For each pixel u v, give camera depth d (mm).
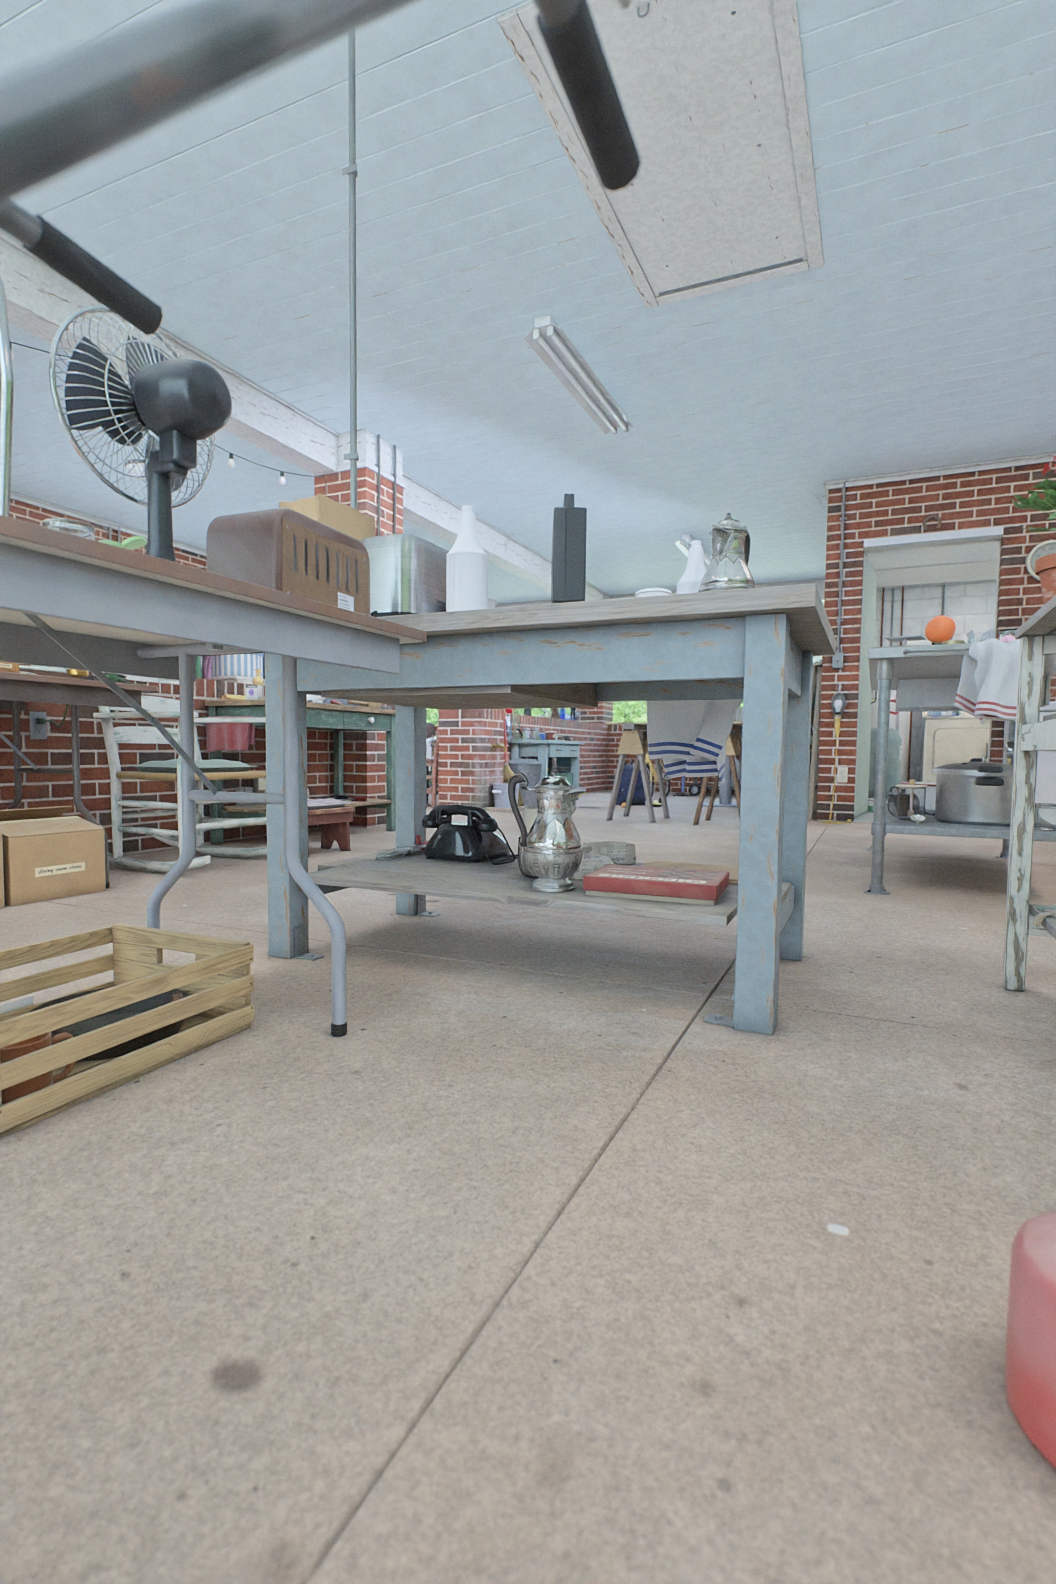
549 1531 502
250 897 2622
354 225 2062
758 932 1387
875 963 1875
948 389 4241
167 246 3100
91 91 238
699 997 1600
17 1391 606
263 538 1245
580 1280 740
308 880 1377
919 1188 903
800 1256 779
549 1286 731
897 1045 1347
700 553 1901
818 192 2764
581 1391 612
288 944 1855
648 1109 1096
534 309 3515
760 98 2361
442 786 6568
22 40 2201
